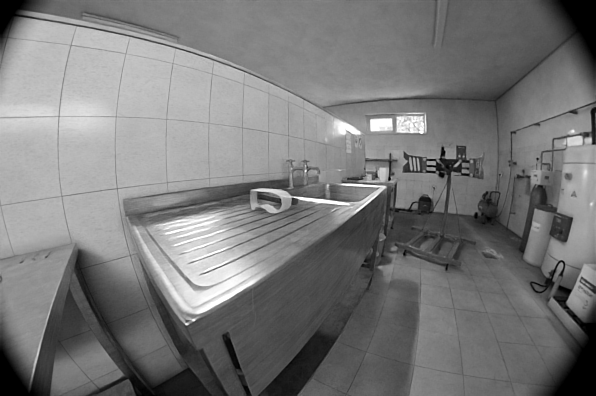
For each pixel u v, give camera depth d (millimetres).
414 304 1087
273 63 2605
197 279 221
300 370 562
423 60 1973
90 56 278
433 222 2957
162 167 588
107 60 330
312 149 1494
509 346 424
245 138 919
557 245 603
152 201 552
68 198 307
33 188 211
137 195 514
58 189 279
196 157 707
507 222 2093
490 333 575
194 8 1151
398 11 1177
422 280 1362
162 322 563
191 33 1542
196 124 684
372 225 881
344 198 1428
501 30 796
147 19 1074
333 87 3605
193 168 701
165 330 567
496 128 2466
